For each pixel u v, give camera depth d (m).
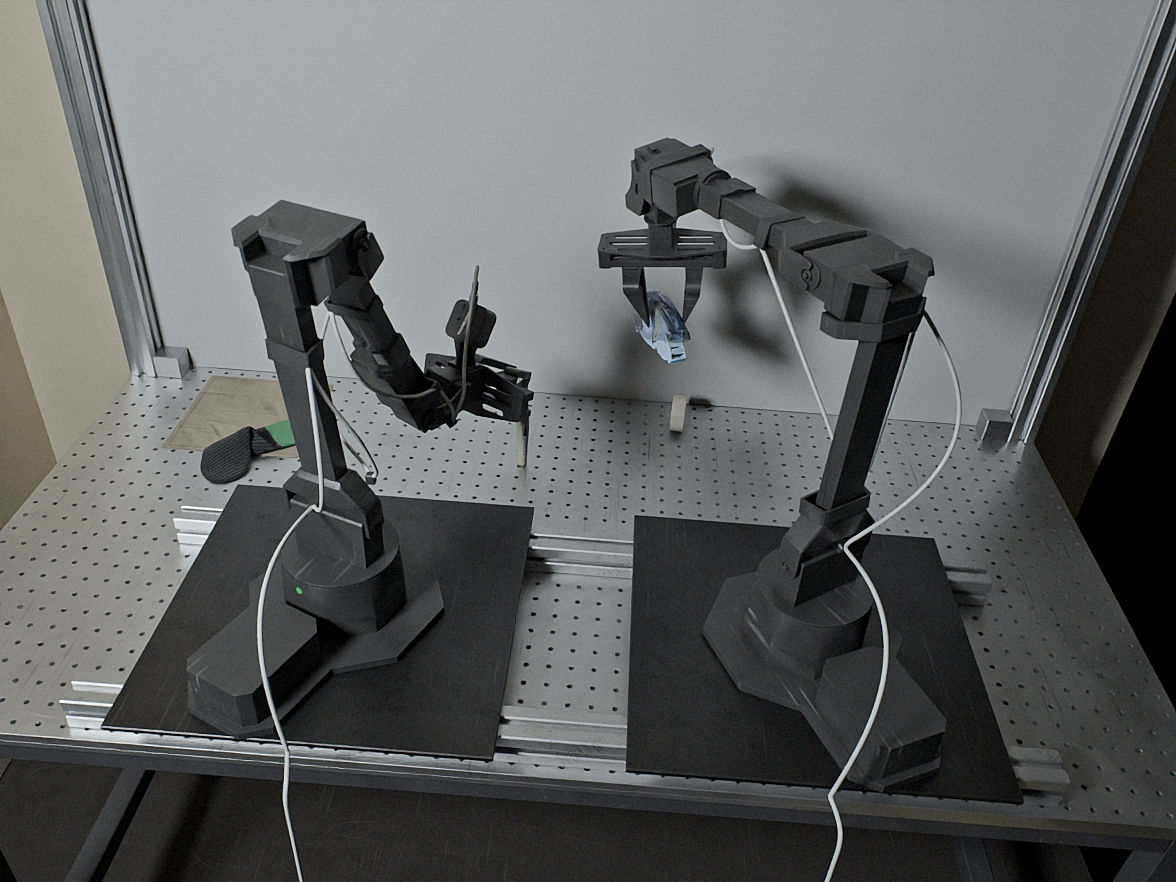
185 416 1.448
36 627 1.105
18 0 1.429
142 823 1.747
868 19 1.212
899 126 1.285
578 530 1.229
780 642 1.024
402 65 1.275
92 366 1.790
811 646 1.010
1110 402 1.752
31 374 1.805
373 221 1.402
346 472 0.980
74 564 1.189
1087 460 1.827
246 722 0.943
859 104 1.272
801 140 1.302
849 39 1.227
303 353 0.859
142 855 1.699
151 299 1.495
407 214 1.393
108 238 1.403
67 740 0.991
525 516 1.236
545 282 1.443
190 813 1.768
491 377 1.187
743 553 1.202
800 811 1.010
